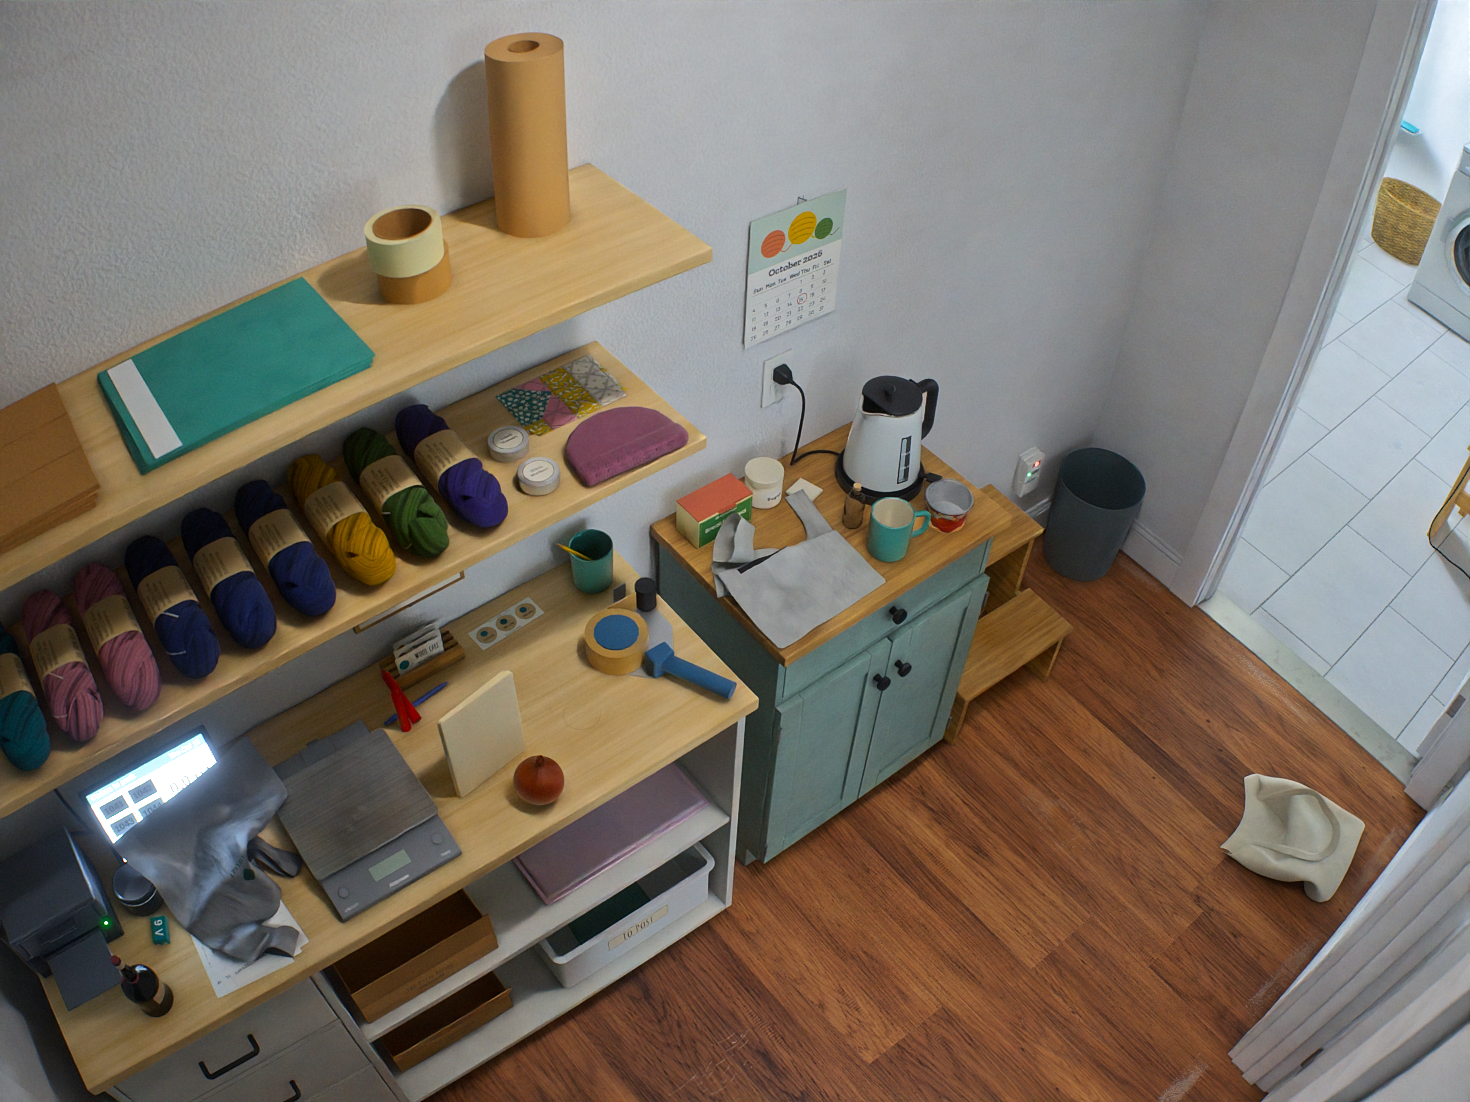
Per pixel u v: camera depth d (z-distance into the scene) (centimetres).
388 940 208.7
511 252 150.4
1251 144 255.4
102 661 136.8
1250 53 242.4
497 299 143.1
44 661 134.8
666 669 202.6
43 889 153.0
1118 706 315.7
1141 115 255.9
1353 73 222.7
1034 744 306.5
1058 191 253.2
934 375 266.9
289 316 138.2
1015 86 219.9
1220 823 290.2
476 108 149.4
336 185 142.8
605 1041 247.2
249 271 141.9
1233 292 281.3
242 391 128.2
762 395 229.8
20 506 113.2
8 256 116.3
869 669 239.3
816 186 202.8
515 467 170.6
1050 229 260.8
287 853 176.4
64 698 131.3
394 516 155.8
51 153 112.7
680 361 209.0
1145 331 312.0
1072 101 235.1
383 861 174.5
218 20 117.1
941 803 293.5
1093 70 232.9
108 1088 147.9
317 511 155.5
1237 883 277.8
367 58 133.8
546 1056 243.7
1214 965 262.1
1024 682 320.5
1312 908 272.2
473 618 211.8
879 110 200.3
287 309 139.2
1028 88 222.9
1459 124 462.1
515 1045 245.0
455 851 178.0
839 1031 251.2
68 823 174.7
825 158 199.6
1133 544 351.0
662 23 159.5
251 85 125.5
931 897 275.3
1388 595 348.3
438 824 179.6
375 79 136.5
